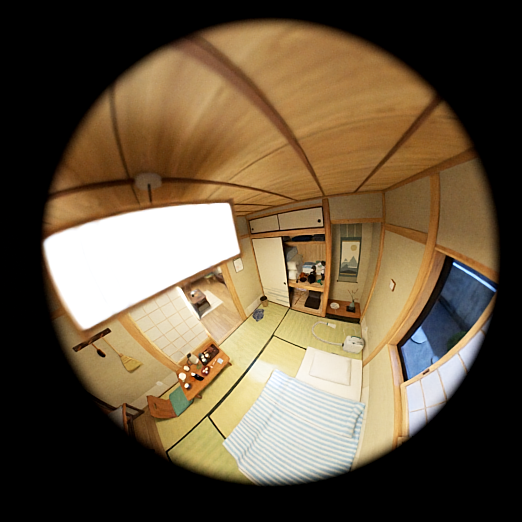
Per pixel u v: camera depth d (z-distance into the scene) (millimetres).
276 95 100
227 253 324
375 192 899
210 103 91
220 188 570
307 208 1553
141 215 126
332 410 427
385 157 258
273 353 1454
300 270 2713
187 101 68
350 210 1204
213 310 2738
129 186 180
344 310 1897
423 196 301
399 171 341
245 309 2367
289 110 140
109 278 76
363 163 367
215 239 282
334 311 1968
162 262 169
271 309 2589
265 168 448
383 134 146
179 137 140
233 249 344
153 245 152
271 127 195
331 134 214
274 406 633
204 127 144
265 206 1698
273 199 1246
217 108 107
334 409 429
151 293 139
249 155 318
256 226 2309
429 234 297
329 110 127
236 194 773
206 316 2493
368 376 579
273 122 171
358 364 844
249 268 2504
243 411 582
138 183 184
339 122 158
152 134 91
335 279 2153
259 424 422
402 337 446
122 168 107
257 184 655
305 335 1692
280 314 2371
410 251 511
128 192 199
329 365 941
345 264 1925
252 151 297
